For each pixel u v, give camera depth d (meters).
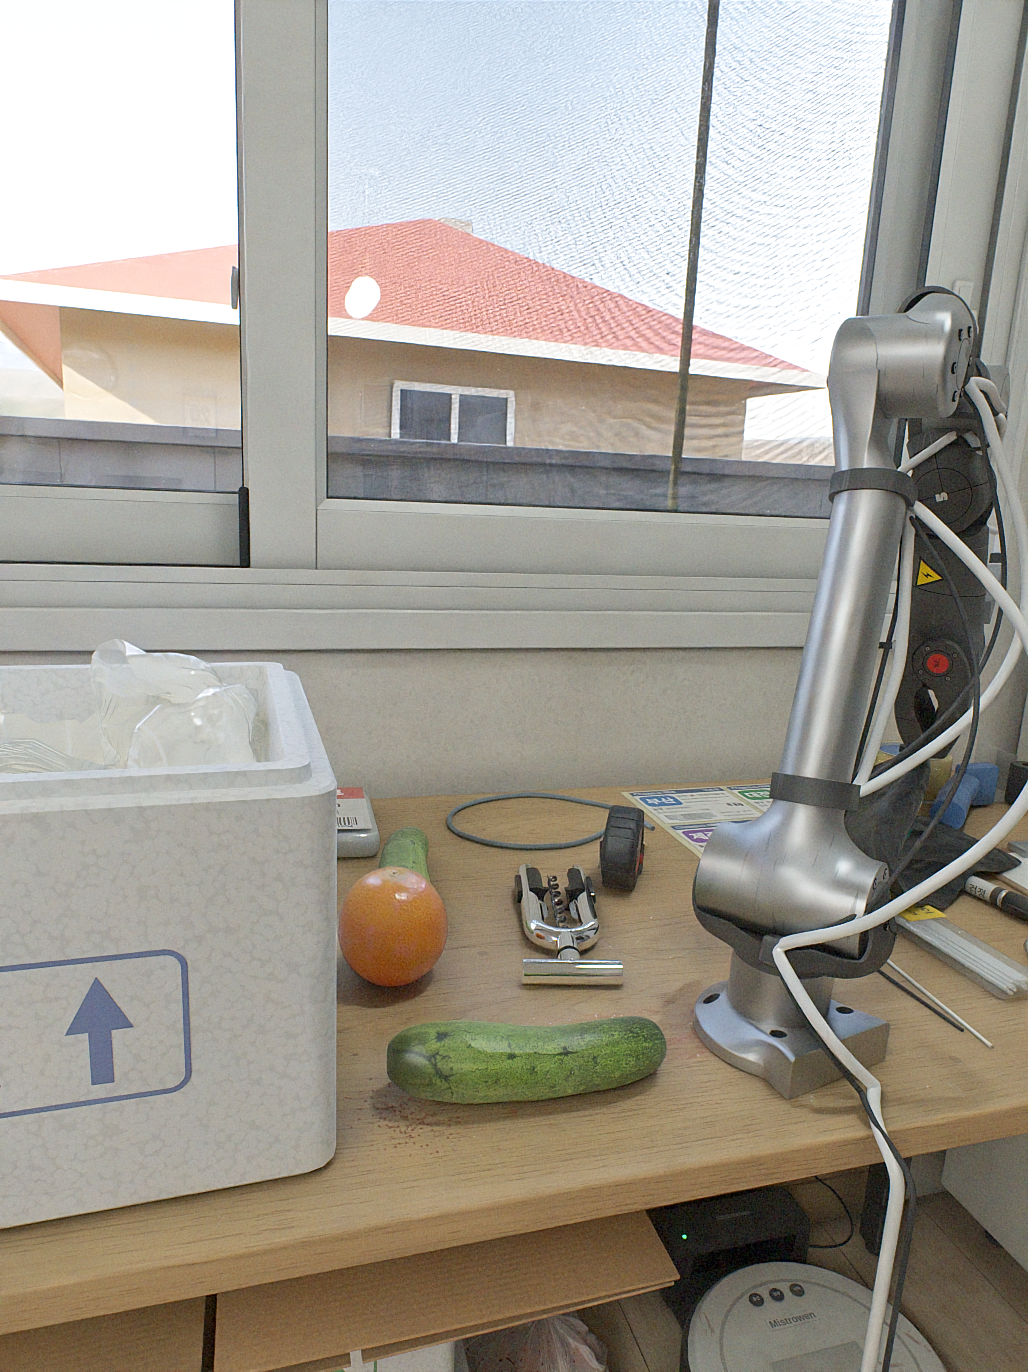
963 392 0.614
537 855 0.873
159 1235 0.416
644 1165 0.474
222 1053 0.423
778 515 1.245
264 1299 0.622
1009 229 1.098
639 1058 0.523
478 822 0.952
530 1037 0.511
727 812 1.012
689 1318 1.123
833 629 0.561
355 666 0.992
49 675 0.599
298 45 0.860
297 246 0.898
